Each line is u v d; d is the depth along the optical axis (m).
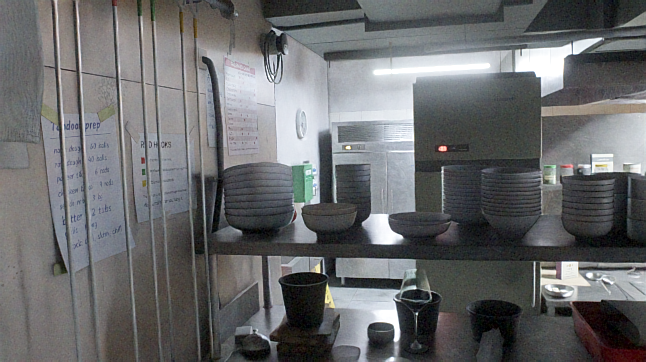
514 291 2.950
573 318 1.482
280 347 1.431
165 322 1.259
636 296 2.857
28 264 0.839
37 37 0.763
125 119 1.111
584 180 1.141
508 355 1.359
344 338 1.524
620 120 3.417
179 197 1.334
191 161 1.402
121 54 1.098
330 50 2.761
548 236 1.268
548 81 3.015
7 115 0.725
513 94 2.860
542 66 3.431
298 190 5.051
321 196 6.295
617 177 1.256
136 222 1.147
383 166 5.848
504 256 1.179
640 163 3.183
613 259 1.123
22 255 0.827
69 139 0.938
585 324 1.318
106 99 1.047
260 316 1.741
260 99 1.949
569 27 2.364
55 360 0.893
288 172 1.460
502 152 2.901
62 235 0.911
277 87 4.666
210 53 1.529
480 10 1.723
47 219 0.883
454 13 1.758
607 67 2.589
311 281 1.583
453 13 1.758
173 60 1.315
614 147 3.441
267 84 2.029
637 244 1.136
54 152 0.899
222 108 1.607
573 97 4.354
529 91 2.838
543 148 3.552
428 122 2.986
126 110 1.115
